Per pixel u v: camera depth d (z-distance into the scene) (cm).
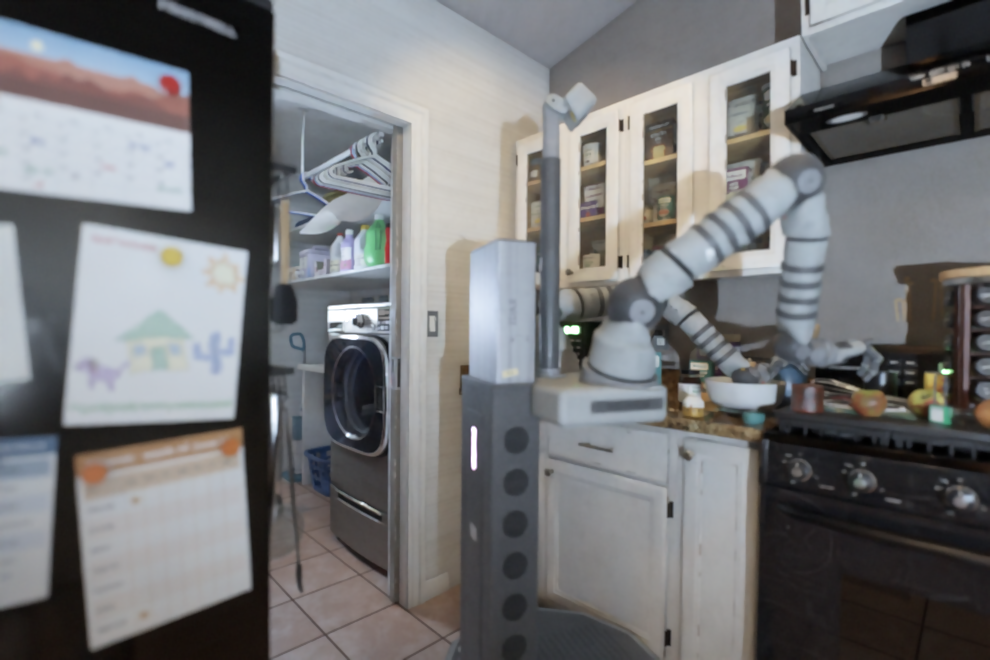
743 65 159.9
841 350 108.7
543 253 121.6
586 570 172.2
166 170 71.6
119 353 67.9
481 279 117.8
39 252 61.8
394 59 191.6
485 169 227.4
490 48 228.9
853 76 162.2
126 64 67.9
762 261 155.8
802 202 93.2
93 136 65.5
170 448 72.3
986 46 112.4
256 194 80.8
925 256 148.8
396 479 200.5
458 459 217.3
